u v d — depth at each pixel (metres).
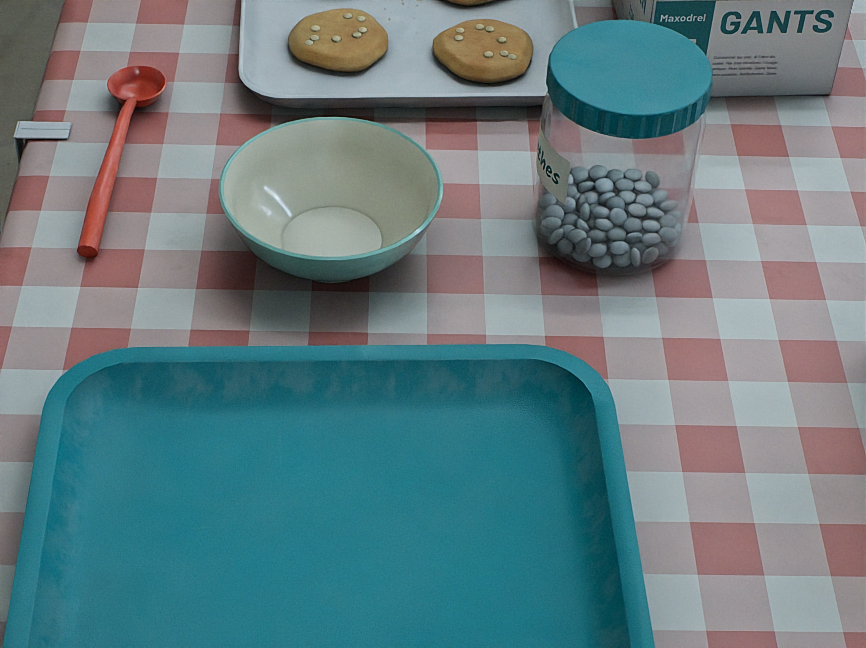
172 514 0.799
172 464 0.822
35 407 0.850
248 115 1.031
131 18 1.102
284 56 1.072
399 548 0.789
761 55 1.038
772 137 1.032
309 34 1.069
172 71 1.061
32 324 0.893
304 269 0.883
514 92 1.051
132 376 0.847
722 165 1.010
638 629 0.737
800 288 0.933
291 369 0.851
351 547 0.788
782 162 1.014
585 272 0.937
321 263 0.874
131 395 0.847
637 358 0.889
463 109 1.042
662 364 0.887
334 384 0.854
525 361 0.856
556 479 0.823
